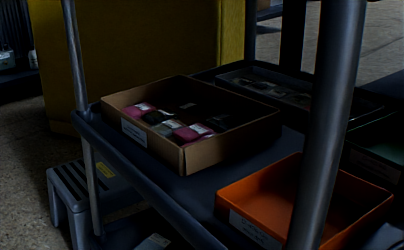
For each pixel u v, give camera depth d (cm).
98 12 135.6
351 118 54.2
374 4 294.1
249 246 37.1
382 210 33.7
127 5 126.2
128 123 61.9
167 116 65.7
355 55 19.7
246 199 43.4
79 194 96.3
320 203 24.3
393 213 35.6
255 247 36.8
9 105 231.7
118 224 90.6
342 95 20.8
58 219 116.1
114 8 130.2
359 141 47.4
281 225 38.2
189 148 48.9
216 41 111.2
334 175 23.3
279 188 43.8
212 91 66.5
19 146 176.9
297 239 26.5
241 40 148.9
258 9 272.2
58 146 169.3
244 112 60.1
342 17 19.1
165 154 53.1
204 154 50.0
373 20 252.1
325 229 36.1
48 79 168.6
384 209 33.8
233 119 58.9
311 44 228.8
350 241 33.0
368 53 196.3
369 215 32.7
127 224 91.3
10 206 133.8
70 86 160.9
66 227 117.4
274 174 44.3
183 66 120.9
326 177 23.3
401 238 32.5
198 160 49.9
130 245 84.9
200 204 44.9
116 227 90.8
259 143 52.6
